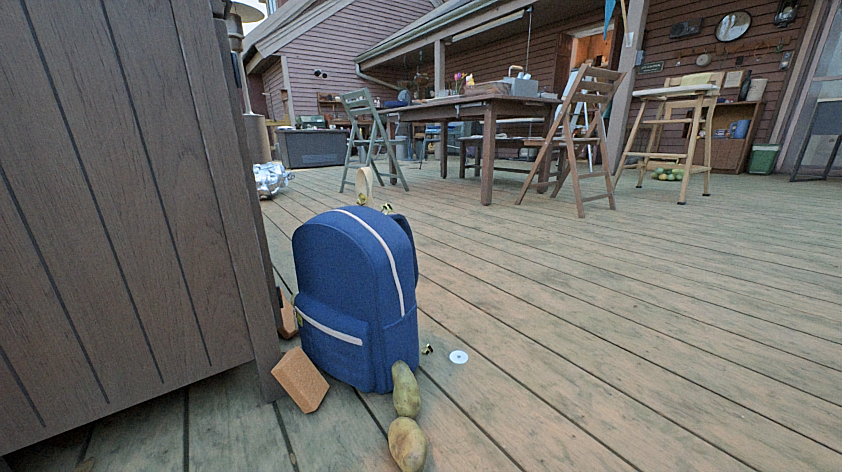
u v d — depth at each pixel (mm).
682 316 866
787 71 3304
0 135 336
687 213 1929
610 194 2037
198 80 420
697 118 2060
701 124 3933
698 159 3733
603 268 1179
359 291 555
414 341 626
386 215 616
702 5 3730
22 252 368
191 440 536
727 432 531
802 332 791
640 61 3174
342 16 7331
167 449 521
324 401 611
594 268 1182
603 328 820
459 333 812
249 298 534
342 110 7901
